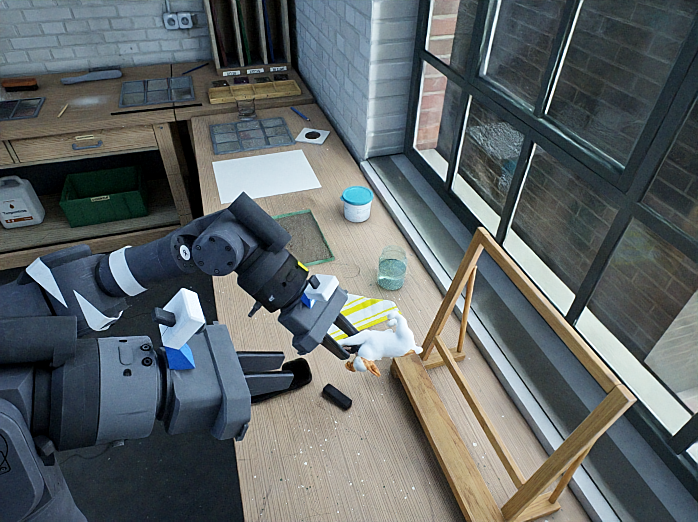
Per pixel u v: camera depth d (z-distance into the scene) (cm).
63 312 66.2
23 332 32.7
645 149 76.7
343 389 100.9
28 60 236.8
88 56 243.6
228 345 44.3
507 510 77.4
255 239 64.8
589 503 81.1
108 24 237.1
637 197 80.2
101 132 205.8
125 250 68.4
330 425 94.4
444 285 122.2
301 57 244.5
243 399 40.1
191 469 171.9
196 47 256.3
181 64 255.1
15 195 236.0
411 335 70.9
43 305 66.3
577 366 101.6
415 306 120.1
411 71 155.1
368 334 71.4
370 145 169.2
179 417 38.4
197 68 249.8
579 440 63.2
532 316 112.8
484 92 117.5
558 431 90.4
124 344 37.8
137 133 210.8
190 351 41.5
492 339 108.3
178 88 226.5
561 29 89.7
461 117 130.8
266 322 115.3
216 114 212.1
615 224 85.9
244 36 234.8
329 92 204.2
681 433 80.7
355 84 167.9
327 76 201.4
